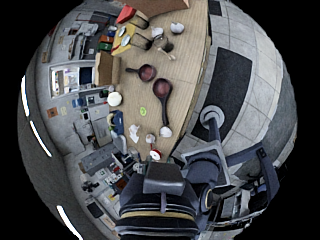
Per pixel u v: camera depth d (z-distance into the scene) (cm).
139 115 50.1
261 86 38.5
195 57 22.3
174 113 35.9
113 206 114.7
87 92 205.3
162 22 20.4
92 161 183.7
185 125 104.8
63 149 165.2
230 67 60.9
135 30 29.3
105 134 285.3
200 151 23.9
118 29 35.2
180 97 31.8
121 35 34.2
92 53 148.3
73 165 163.2
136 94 45.8
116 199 136.7
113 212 98.5
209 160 20.3
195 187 14.2
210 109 93.7
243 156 15.9
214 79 80.8
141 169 12.2
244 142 73.8
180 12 13.2
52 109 107.9
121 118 62.2
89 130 261.5
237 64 52.6
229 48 48.9
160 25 21.8
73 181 117.8
